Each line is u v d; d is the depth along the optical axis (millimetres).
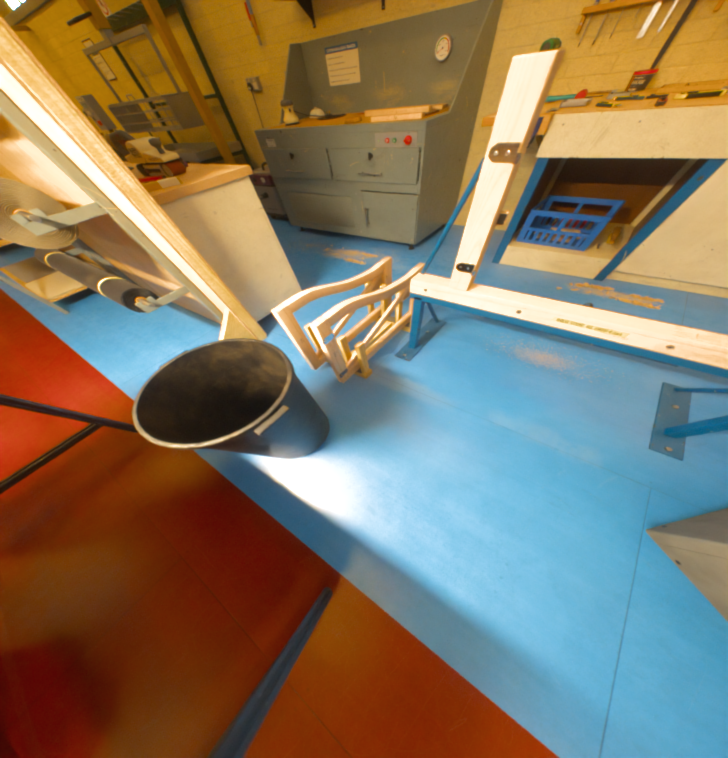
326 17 1658
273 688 403
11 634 795
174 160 1057
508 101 453
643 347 714
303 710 640
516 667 650
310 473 1023
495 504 887
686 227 1228
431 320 1534
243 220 1188
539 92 427
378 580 788
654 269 1430
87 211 840
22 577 892
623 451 955
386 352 1411
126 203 816
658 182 1517
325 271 2066
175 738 633
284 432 705
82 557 913
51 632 788
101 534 956
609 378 1161
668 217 1231
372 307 1513
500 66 1468
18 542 968
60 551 933
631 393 1103
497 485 925
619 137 1090
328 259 2195
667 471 898
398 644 697
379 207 1907
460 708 618
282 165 2029
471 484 936
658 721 578
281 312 890
